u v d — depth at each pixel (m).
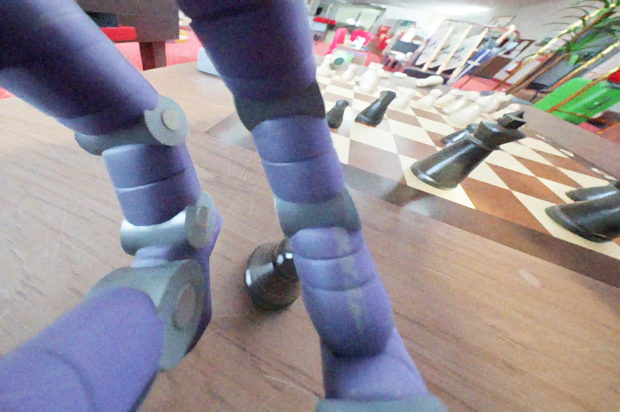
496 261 0.118
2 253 0.083
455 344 0.082
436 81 0.529
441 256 0.115
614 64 3.509
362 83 0.424
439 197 0.159
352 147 0.202
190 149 0.158
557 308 0.101
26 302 0.072
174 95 0.235
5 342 0.064
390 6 12.483
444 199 0.158
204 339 0.071
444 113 0.356
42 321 0.069
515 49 5.742
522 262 0.121
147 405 0.058
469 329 0.087
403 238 0.121
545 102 2.182
